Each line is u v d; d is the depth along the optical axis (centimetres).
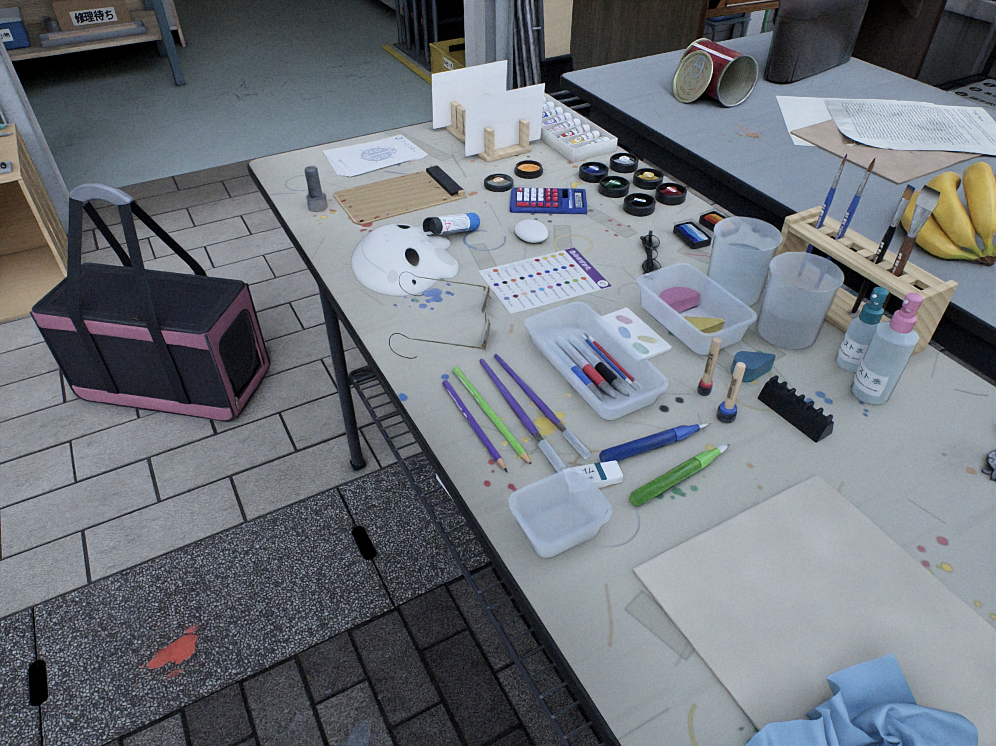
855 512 67.1
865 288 86.2
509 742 119.0
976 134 120.4
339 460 165.2
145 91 335.8
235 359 170.2
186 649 131.0
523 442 74.2
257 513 154.0
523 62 273.5
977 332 83.7
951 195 91.2
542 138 128.7
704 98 133.5
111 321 158.7
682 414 77.3
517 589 61.6
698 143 118.9
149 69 357.8
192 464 164.4
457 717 122.0
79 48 316.7
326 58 369.5
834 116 126.2
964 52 294.3
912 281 80.6
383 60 367.2
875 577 61.9
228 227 243.3
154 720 122.0
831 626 58.5
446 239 102.3
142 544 148.2
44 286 215.2
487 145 121.1
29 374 187.5
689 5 171.1
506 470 70.9
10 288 214.5
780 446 73.8
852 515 66.8
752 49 154.1
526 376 81.9
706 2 167.2
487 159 122.2
